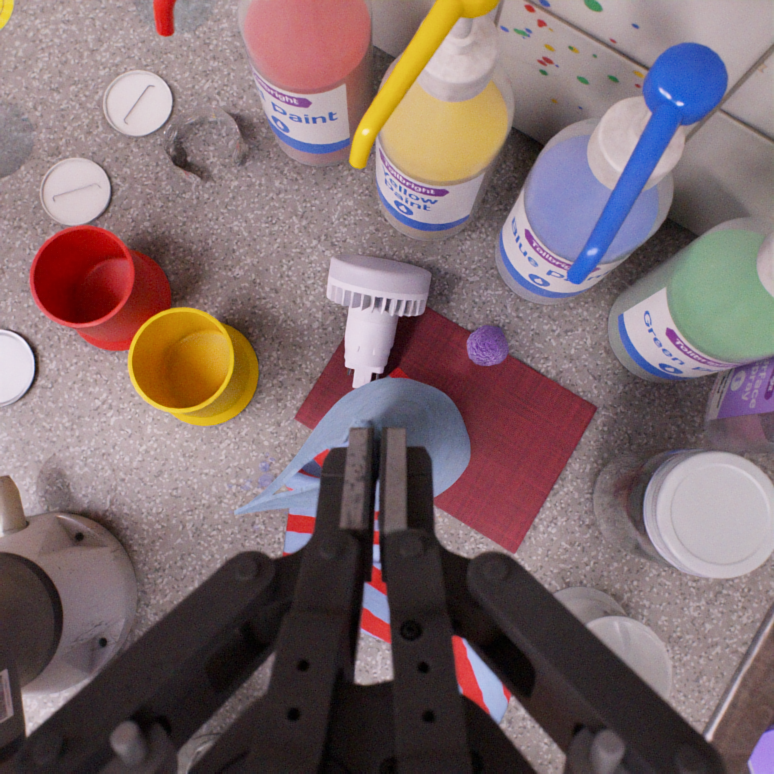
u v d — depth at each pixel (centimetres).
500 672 14.9
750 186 45.6
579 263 29.7
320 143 50.7
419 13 49.1
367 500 16.4
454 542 51.7
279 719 11.8
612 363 53.3
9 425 52.9
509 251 48.8
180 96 56.2
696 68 28.9
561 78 46.7
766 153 42.0
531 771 11.7
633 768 11.8
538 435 52.5
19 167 55.4
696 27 36.7
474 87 36.0
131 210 55.0
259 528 51.9
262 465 52.5
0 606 37.2
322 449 25.1
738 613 51.0
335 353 53.3
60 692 50.5
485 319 53.8
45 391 53.3
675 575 51.4
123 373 53.4
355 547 15.2
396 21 51.6
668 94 29.0
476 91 36.6
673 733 11.8
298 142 51.0
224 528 51.9
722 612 51.0
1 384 53.2
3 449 52.7
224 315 53.9
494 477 52.1
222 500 52.2
